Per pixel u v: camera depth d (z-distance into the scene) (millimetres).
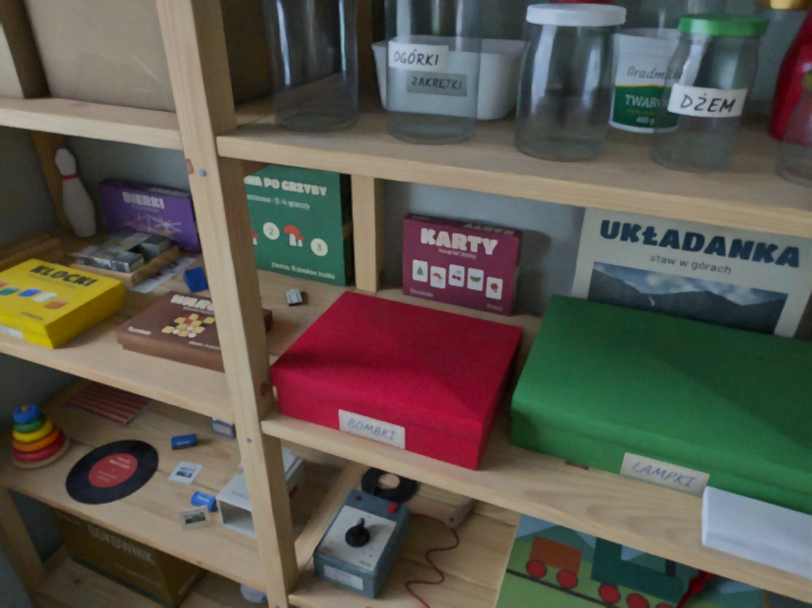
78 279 1029
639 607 861
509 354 789
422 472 719
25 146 1256
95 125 653
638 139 599
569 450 724
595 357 790
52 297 975
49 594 1409
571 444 719
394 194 1054
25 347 935
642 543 641
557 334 837
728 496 646
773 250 799
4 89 738
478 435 683
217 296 705
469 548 1062
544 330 845
